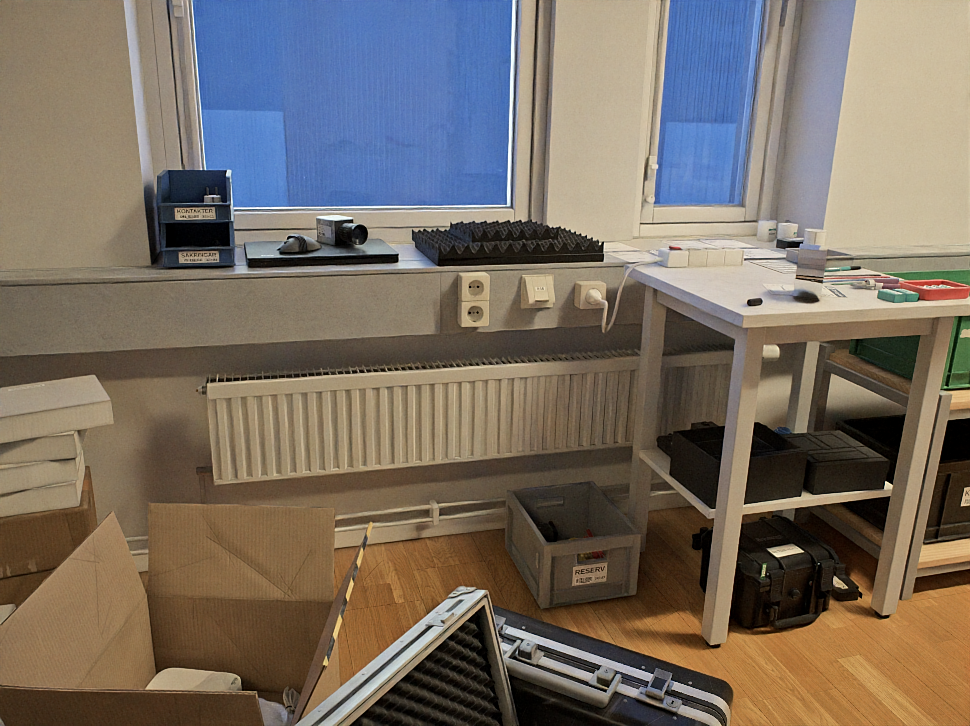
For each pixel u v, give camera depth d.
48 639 1.231
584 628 1.810
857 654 1.744
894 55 2.147
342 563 2.045
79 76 1.656
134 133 1.713
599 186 2.231
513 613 1.334
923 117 2.227
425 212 2.164
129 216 1.758
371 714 0.958
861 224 2.274
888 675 1.680
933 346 1.669
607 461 2.276
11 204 1.690
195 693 1.035
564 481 2.256
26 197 1.693
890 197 2.274
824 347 2.150
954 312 1.605
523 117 2.161
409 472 2.119
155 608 1.532
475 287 1.871
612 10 2.100
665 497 2.352
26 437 1.466
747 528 1.930
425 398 1.962
